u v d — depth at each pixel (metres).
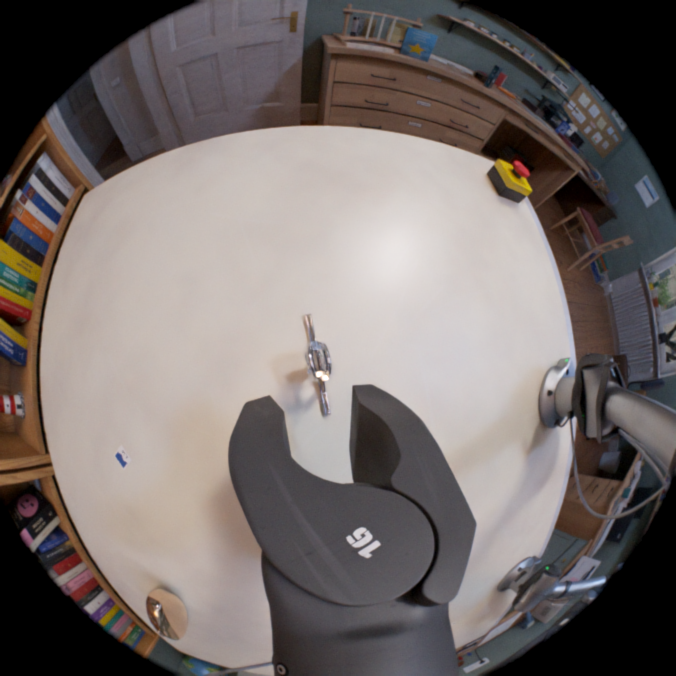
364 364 0.265
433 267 0.293
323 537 0.054
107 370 0.233
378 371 0.266
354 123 0.924
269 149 0.307
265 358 0.257
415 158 0.330
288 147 0.310
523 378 0.283
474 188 0.334
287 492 0.069
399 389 0.264
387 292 0.281
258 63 0.653
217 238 0.274
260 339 0.260
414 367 0.270
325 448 0.248
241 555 0.213
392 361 0.269
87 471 0.198
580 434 1.165
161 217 0.273
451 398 0.268
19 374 0.185
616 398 0.125
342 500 0.066
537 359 0.290
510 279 0.306
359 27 0.342
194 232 0.273
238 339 0.258
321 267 0.279
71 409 0.212
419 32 0.250
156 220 0.272
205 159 0.297
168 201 0.278
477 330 0.285
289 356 0.260
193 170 0.291
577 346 1.276
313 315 0.269
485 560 0.230
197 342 0.253
